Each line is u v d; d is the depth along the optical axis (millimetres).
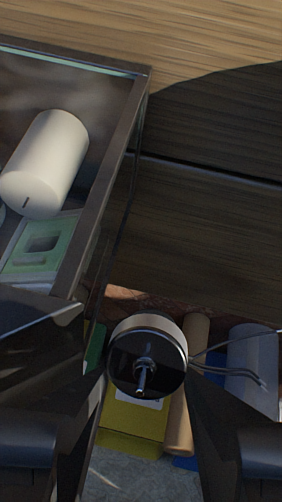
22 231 444
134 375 164
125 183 312
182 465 2188
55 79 307
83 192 392
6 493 103
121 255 478
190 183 374
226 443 124
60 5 280
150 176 378
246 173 353
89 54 298
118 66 293
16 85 318
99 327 2247
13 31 301
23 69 307
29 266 400
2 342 160
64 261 191
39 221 445
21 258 403
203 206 392
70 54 295
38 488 105
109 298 2051
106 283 330
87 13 280
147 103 314
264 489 106
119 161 237
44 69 303
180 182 376
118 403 2008
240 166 349
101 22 283
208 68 291
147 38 284
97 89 306
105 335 2369
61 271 188
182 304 1949
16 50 296
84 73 299
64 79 306
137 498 2117
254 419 135
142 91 278
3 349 164
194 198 387
